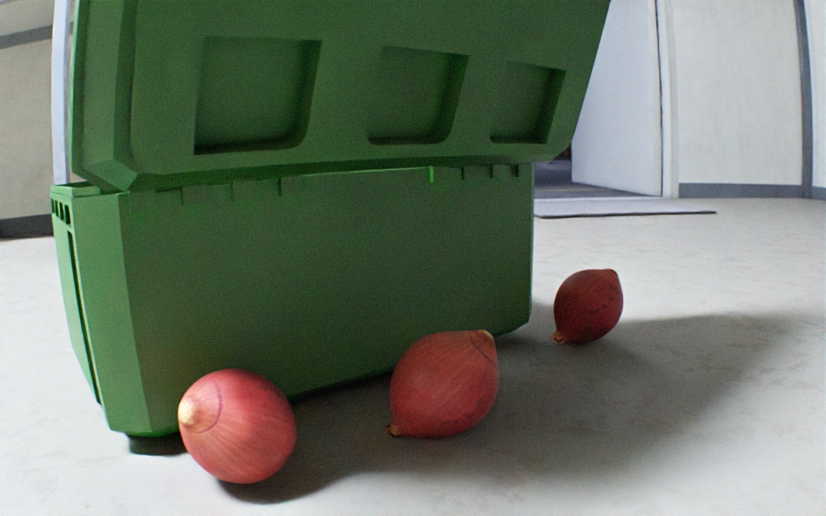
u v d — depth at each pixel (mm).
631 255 1042
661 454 352
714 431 373
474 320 542
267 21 295
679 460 341
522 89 470
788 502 273
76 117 273
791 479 295
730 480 308
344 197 432
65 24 1136
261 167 353
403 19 348
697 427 383
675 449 356
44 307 759
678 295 749
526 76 465
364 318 461
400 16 346
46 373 502
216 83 310
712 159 2238
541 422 415
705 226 1416
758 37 2189
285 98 344
